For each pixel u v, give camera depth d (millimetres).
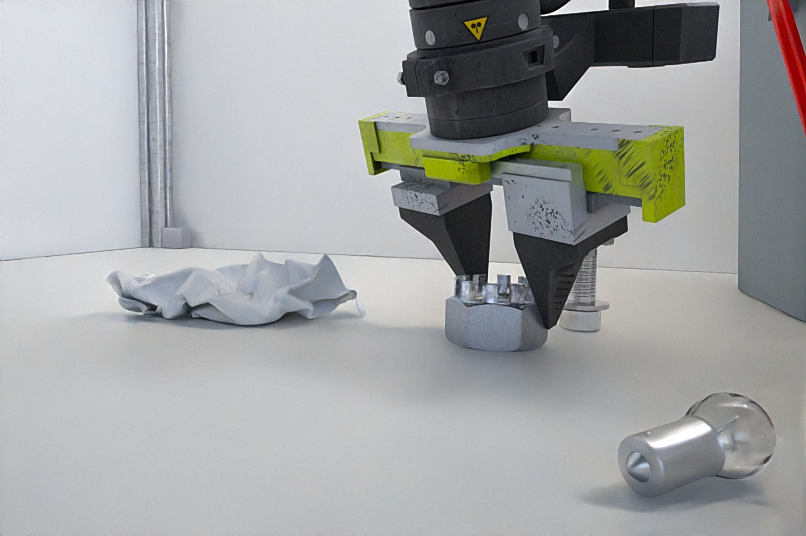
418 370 297
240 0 878
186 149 921
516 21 287
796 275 447
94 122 827
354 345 344
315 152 869
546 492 176
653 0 742
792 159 454
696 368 312
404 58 825
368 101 843
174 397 251
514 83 296
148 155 908
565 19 353
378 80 837
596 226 297
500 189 808
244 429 218
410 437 214
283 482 179
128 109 883
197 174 920
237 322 383
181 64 911
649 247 767
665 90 747
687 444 172
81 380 270
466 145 302
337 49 848
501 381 282
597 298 530
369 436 214
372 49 835
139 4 886
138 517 158
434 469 189
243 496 170
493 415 238
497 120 300
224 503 166
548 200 291
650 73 749
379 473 186
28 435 209
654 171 258
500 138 298
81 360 302
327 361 310
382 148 388
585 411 245
